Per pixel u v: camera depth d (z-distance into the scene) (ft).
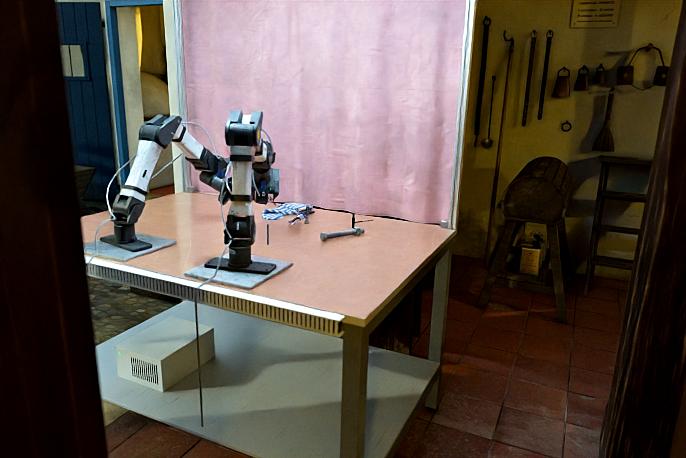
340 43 6.826
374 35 6.546
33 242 2.378
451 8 6.119
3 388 2.859
